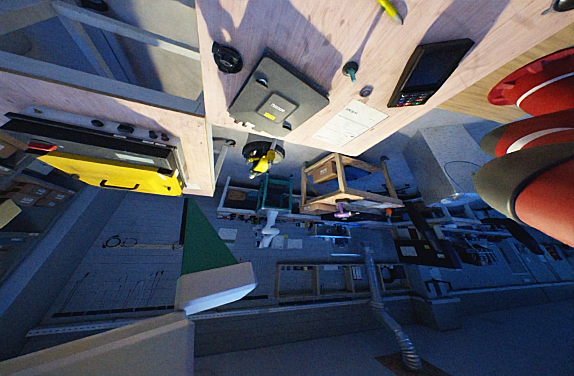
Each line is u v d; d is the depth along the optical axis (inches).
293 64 14.83
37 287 66.76
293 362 80.47
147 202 108.54
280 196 120.56
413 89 15.54
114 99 18.45
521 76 20.09
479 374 76.70
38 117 19.00
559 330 123.24
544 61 18.50
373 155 77.95
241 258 110.02
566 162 4.71
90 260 86.59
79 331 71.64
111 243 92.62
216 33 12.81
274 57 13.68
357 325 112.56
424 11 11.23
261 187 107.94
